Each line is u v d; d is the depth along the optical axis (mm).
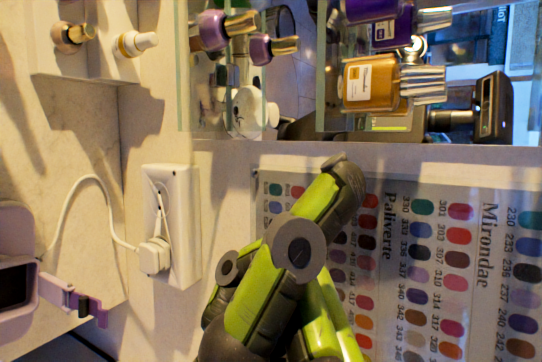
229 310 90
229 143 402
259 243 125
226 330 87
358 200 91
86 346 646
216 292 125
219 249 431
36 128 419
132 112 504
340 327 109
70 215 464
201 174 435
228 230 418
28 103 409
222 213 421
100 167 500
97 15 419
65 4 404
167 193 415
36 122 419
